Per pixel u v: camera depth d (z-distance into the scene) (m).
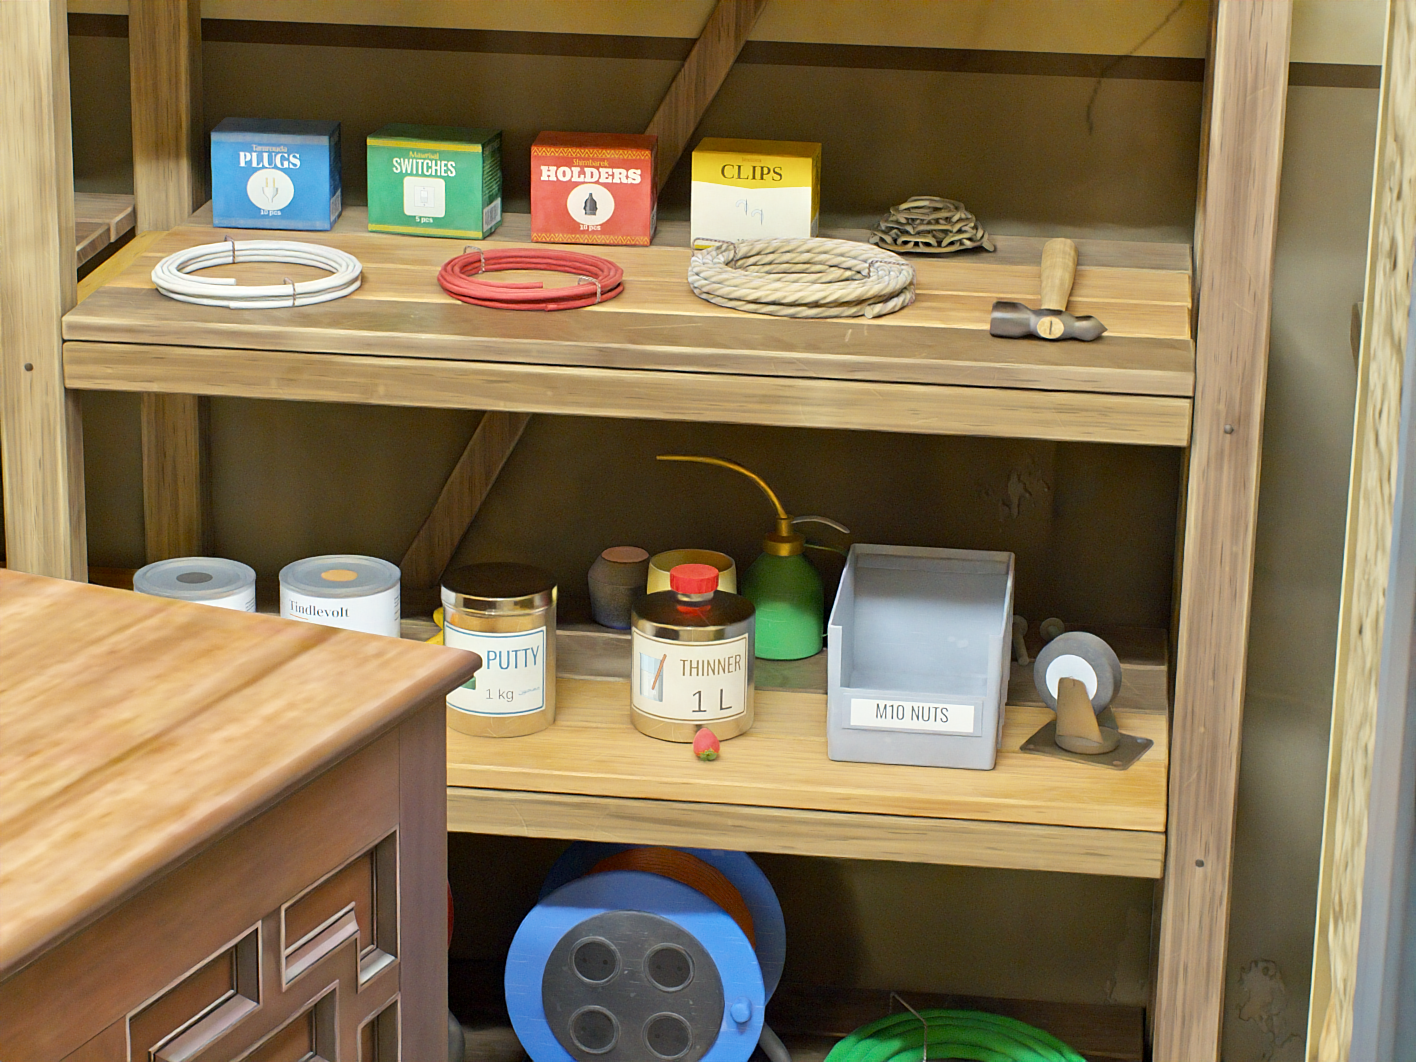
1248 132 2.795
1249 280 2.831
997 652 3.016
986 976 3.563
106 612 2.765
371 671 2.649
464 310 3.012
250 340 2.952
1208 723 2.947
